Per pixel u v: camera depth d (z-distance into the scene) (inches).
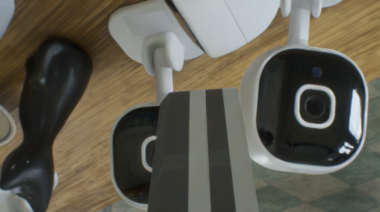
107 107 19.01
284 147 11.75
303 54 12.05
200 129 4.01
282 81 11.83
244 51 16.14
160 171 3.57
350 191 94.77
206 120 4.12
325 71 12.03
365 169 88.26
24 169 14.31
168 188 3.37
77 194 24.90
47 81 15.57
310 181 92.81
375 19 14.73
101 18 15.41
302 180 92.71
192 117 4.18
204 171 3.51
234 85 17.51
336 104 11.99
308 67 11.97
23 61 17.24
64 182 23.99
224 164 3.57
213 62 16.65
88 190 24.48
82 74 16.09
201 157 3.66
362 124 12.21
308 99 11.92
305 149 11.82
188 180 3.43
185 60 16.66
